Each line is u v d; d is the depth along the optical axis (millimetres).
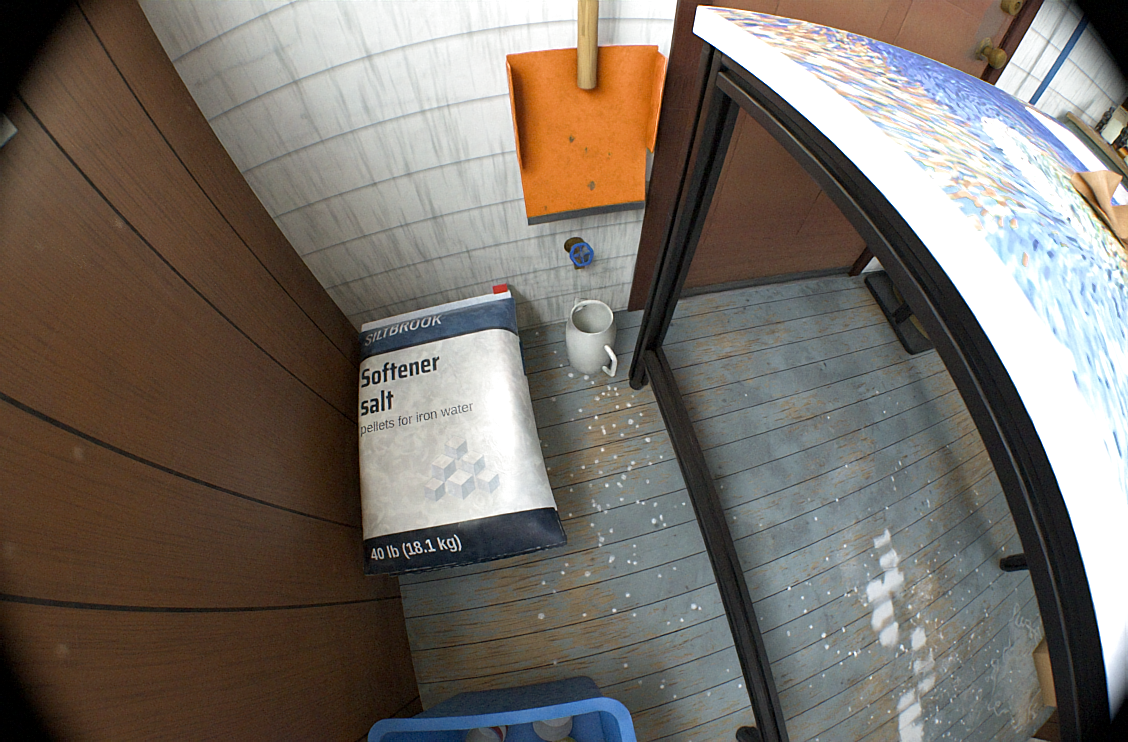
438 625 818
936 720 623
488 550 659
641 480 973
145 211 296
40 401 162
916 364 1115
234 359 468
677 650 791
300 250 690
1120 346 115
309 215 628
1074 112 541
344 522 696
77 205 196
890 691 688
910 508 905
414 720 472
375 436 711
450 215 739
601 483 971
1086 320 122
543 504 686
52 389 176
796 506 930
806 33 284
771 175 806
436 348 795
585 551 899
